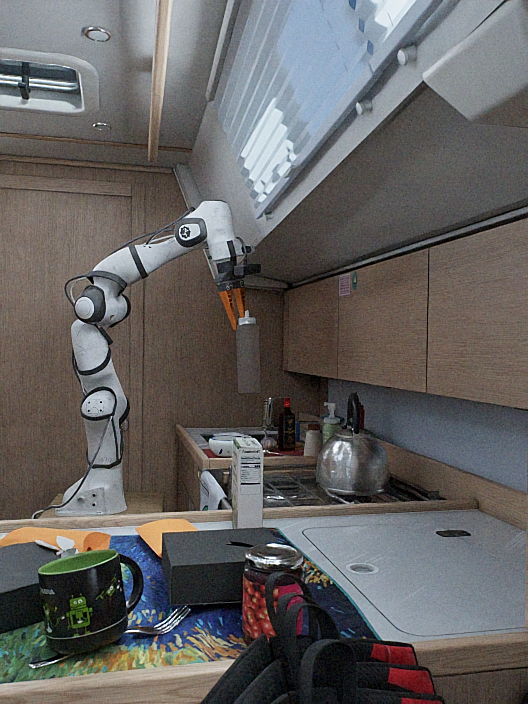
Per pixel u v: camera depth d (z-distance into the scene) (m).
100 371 2.033
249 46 1.330
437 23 0.754
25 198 2.499
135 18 1.424
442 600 0.896
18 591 0.783
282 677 0.581
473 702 0.725
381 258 1.832
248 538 0.935
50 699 0.620
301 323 2.475
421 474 1.661
